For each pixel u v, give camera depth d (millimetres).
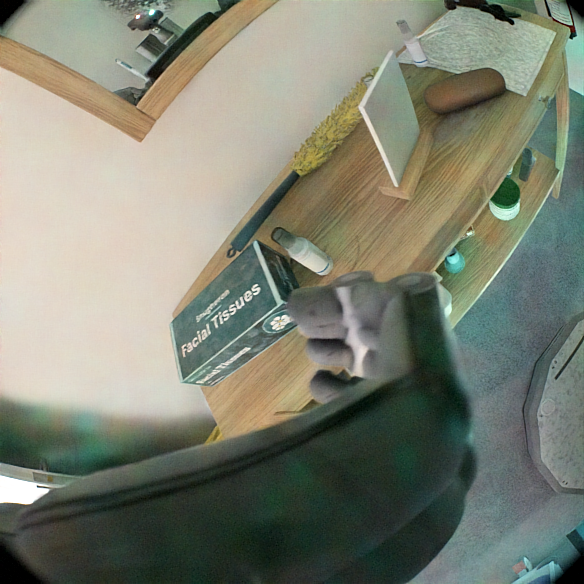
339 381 144
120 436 872
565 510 463
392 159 343
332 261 437
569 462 431
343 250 437
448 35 423
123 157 417
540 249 871
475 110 361
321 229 473
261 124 513
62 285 478
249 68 426
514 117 316
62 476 548
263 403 437
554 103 873
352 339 124
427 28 469
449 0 405
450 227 429
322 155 482
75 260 469
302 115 541
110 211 461
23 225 362
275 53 426
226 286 451
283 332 442
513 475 687
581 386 492
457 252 831
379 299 85
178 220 552
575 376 515
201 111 440
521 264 911
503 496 673
